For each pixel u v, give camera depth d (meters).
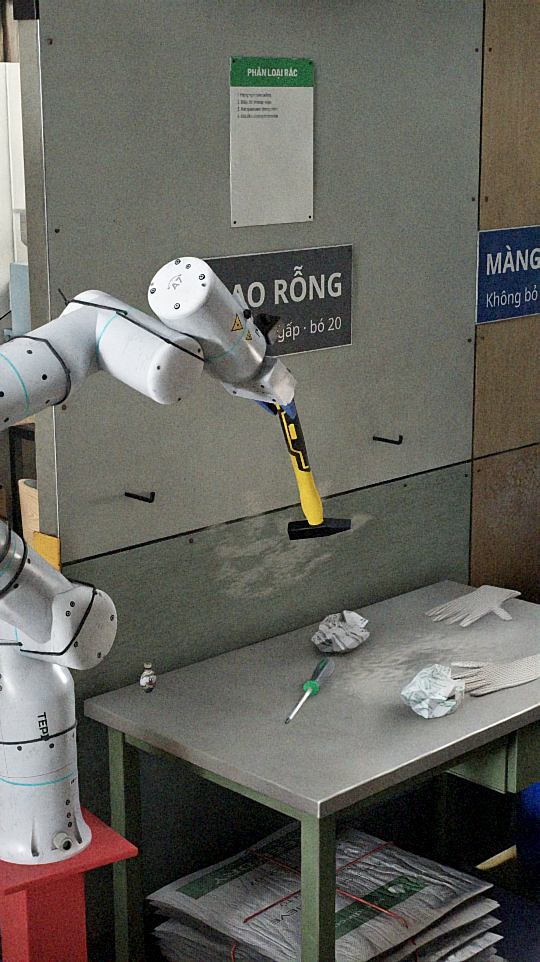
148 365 2.130
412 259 3.198
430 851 3.590
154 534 2.832
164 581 2.868
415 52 3.099
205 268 2.144
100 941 2.910
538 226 3.470
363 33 2.988
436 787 3.474
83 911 2.432
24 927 2.388
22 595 2.150
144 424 2.771
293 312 2.979
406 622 3.159
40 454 2.674
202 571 2.932
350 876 2.885
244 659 2.956
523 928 3.219
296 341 2.998
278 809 2.485
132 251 2.686
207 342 2.187
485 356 3.421
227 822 3.097
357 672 2.887
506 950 3.136
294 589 3.118
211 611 2.966
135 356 2.146
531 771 2.791
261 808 3.160
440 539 3.420
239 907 2.781
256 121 2.832
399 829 3.494
